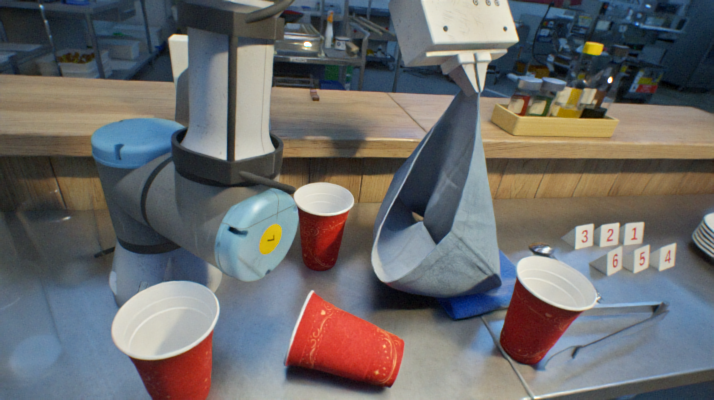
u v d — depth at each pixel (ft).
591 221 2.383
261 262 1.096
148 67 15.510
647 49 24.232
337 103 2.341
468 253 1.381
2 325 1.314
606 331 1.587
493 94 17.797
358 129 1.980
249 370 1.266
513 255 1.983
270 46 0.925
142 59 13.928
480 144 1.375
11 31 9.960
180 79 1.620
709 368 1.478
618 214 2.502
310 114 2.107
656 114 2.983
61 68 10.058
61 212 1.897
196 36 0.857
